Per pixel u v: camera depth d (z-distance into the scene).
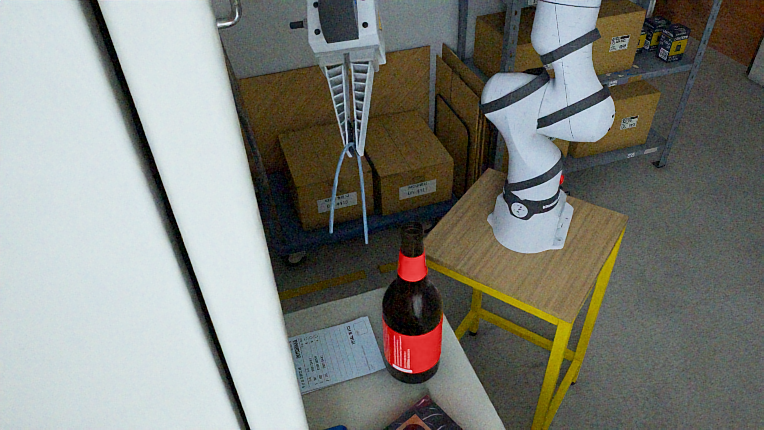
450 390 0.852
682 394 1.775
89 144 0.093
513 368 1.865
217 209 0.109
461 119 2.236
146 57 0.088
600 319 2.005
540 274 1.240
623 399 1.769
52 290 0.108
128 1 0.082
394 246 2.318
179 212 0.108
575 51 1.026
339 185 2.073
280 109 2.299
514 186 1.211
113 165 0.097
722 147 2.770
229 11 2.013
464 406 0.832
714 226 2.348
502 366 1.872
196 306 0.128
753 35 3.709
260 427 0.158
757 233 2.309
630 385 1.805
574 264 1.260
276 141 2.383
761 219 2.372
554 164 1.168
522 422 1.721
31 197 0.096
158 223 0.108
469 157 2.270
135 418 0.139
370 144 2.251
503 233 1.303
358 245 2.329
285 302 2.110
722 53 3.528
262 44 2.123
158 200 0.110
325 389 0.860
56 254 0.104
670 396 1.771
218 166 0.104
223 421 0.151
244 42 2.097
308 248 2.134
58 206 0.098
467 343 1.946
